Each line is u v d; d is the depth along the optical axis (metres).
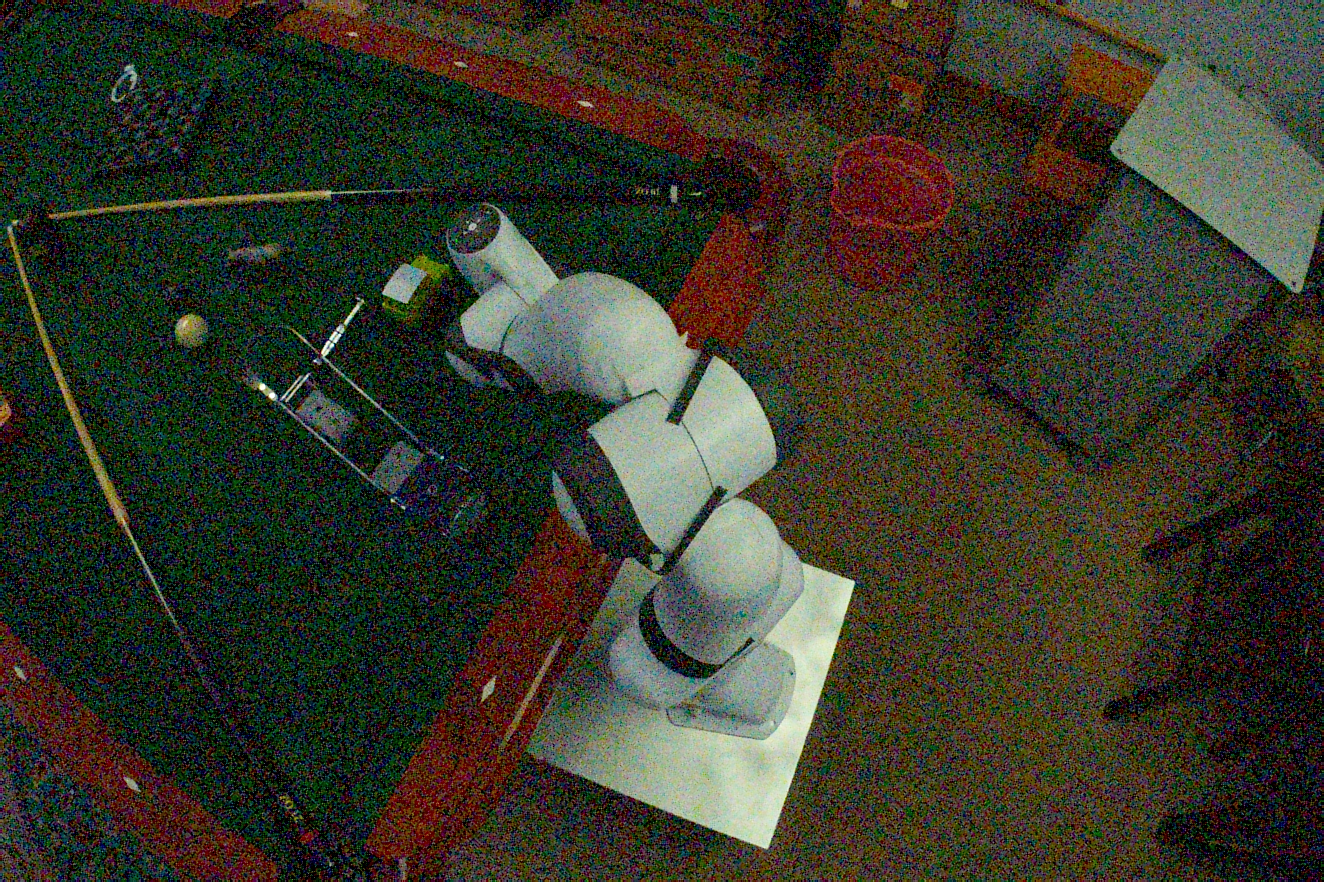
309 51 1.507
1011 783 1.660
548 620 1.027
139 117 1.476
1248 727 1.679
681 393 0.634
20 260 1.336
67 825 1.559
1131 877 1.548
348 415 1.170
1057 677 1.759
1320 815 1.002
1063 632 1.804
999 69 2.398
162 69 1.574
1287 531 1.587
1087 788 1.646
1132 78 1.959
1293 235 1.231
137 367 1.237
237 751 0.983
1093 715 1.718
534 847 1.615
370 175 1.405
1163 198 1.285
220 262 1.327
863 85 2.276
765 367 0.655
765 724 1.186
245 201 1.368
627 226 1.347
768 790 1.153
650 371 0.659
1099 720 1.712
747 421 0.635
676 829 1.634
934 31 2.026
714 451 0.626
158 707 1.003
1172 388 1.565
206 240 1.349
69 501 1.133
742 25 2.207
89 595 1.068
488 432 1.185
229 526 1.120
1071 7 2.085
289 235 1.349
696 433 0.624
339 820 0.951
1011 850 1.596
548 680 1.010
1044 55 2.270
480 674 0.996
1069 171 2.103
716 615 0.687
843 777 1.677
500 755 0.961
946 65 2.487
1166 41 1.996
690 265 1.261
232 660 1.036
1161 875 1.542
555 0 2.748
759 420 0.639
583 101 1.421
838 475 1.979
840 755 1.697
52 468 1.157
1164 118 1.340
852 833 1.625
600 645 1.247
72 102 1.553
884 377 2.096
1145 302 1.474
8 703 0.964
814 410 2.055
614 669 0.886
